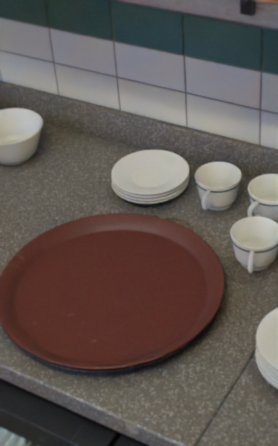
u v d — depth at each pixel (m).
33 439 1.193
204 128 1.524
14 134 1.668
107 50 1.540
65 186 1.540
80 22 1.535
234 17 1.363
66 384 1.154
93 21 1.517
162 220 1.394
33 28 1.607
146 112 1.577
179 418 1.094
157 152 1.545
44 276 1.324
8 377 1.200
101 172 1.569
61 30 1.575
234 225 1.317
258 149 1.474
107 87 1.593
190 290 1.275
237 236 1.331
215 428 1.077
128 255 1.353
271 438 1.059
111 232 1.405
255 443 1.055
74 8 1.523
